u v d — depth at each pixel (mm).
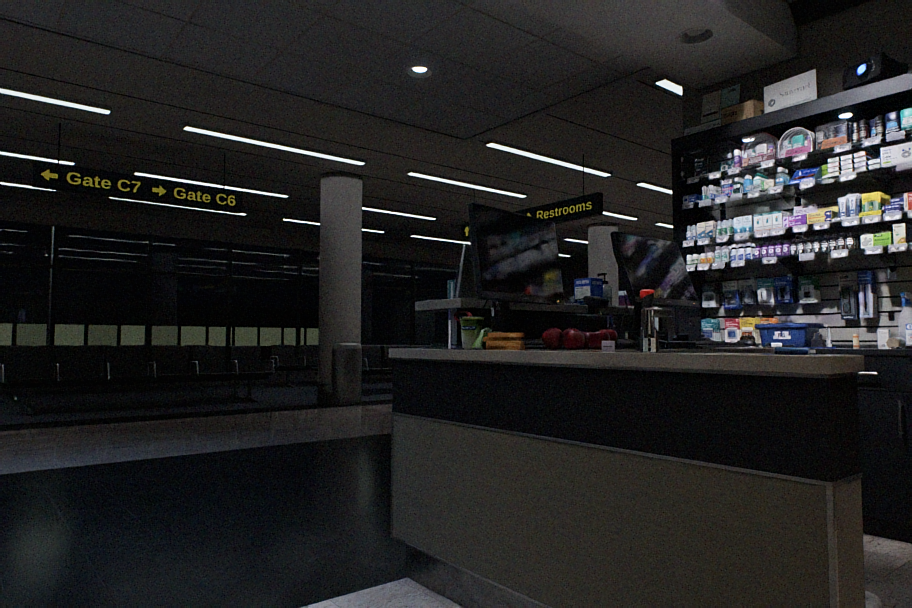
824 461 1286
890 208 3015
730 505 1436
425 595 2321
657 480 1586
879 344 3231
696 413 1510
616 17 3244
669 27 3346
